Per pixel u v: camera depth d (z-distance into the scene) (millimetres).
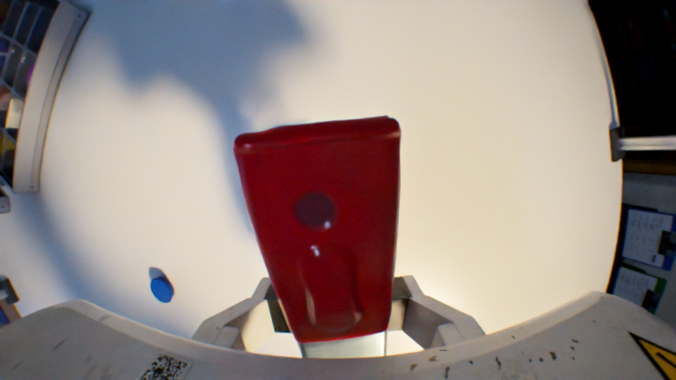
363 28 163
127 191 164
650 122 876
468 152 186
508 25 169
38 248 154
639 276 360
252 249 183
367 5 159
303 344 60
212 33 151
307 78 167
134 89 149
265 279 82
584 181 209
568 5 167
